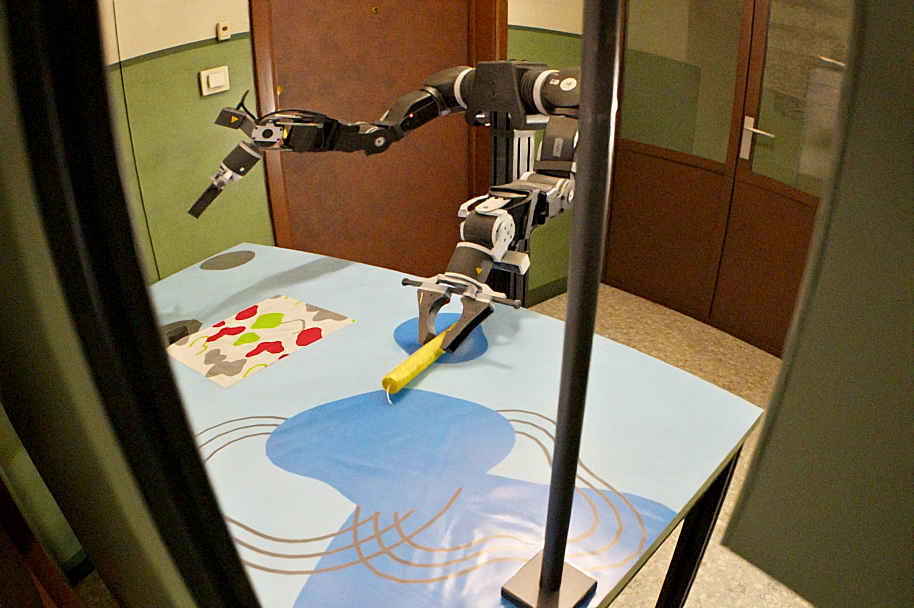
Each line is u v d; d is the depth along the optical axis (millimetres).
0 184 58
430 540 563
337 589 528
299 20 995
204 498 147
